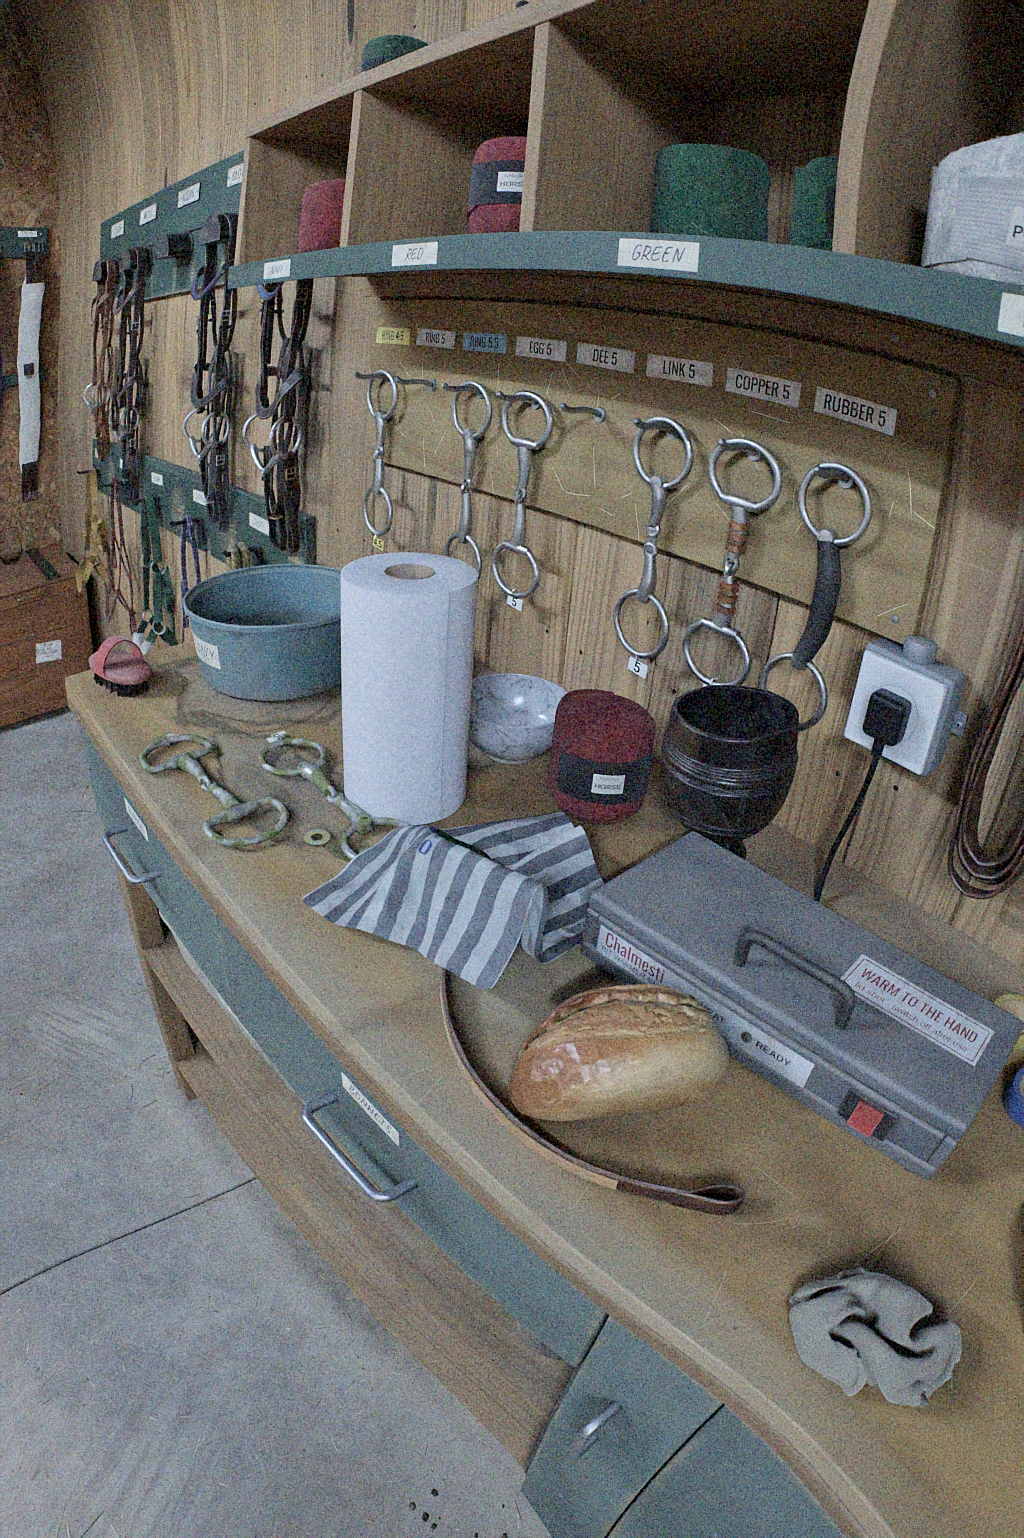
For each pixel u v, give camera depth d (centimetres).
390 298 108.7
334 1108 68.5
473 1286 82.2
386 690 75.5
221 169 131.7
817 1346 35.7
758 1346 37.5
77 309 232.1
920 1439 32.7
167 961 124.5
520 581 106.6
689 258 47.8
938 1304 38.7
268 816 82.1
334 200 81.0
